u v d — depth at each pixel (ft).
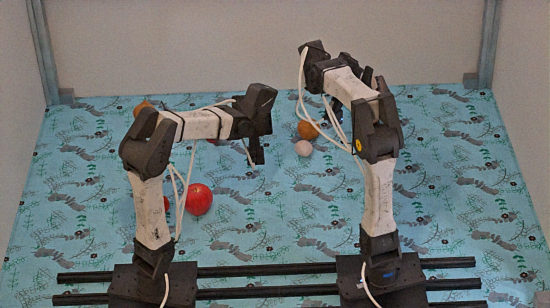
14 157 8.524
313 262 7.951
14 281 7.870
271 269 7.804
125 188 8.760
